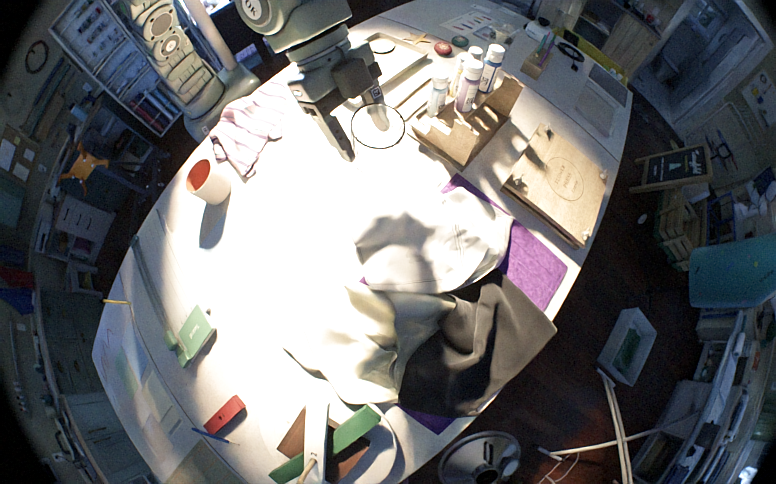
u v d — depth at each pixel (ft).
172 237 1.336
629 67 4.624
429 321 1.174
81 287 3.281
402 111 1.560
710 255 1.773
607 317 3.724
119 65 2.264
